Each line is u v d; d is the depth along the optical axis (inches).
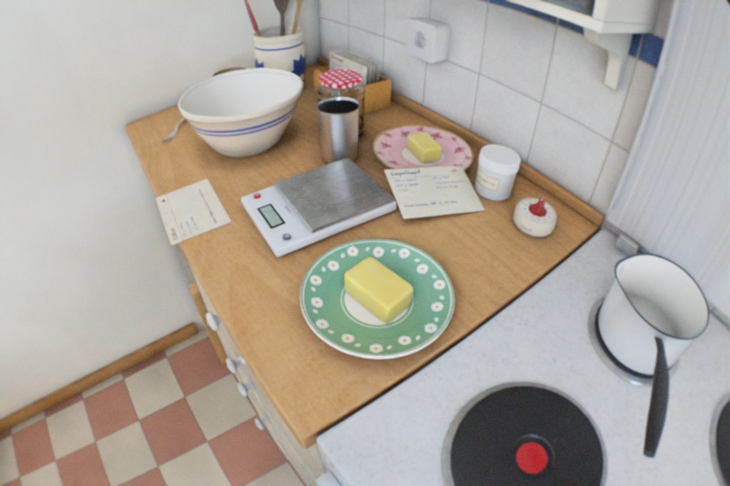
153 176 30.23
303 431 16.58
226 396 54.67
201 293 39.01
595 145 24.19
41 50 27.62
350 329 19.97
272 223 24.73
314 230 24.05
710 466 13.46
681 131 17.81
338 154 29.61
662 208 20.86
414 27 30.65
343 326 20.02
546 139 27.45
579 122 24.48
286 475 46.98
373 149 30.66
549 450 15.30
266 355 19.26
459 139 32.24
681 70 16.16
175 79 38.61
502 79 28.22
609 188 24.61
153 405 52.82
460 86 32.02
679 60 15.97
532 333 20.03
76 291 44.86
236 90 34.06
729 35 12.62
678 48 15.67
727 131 15.23
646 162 20.68
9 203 33.43
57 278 42.10
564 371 18.34
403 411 17.27
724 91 14.42
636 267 19.40
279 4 37.37
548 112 26.25
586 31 16.31
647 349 16.35
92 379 53.27
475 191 28.52
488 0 25.50
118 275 47.88
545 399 16.99
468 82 31.11
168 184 29.35
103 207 41.64
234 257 23.87
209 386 55.65
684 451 14.39
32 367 45.46
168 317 57.19
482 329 20.30
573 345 19.39
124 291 49.78
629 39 18.14
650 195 21.30
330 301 21.19
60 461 44.51
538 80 25.67
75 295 45.04
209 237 25.11
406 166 30.08
